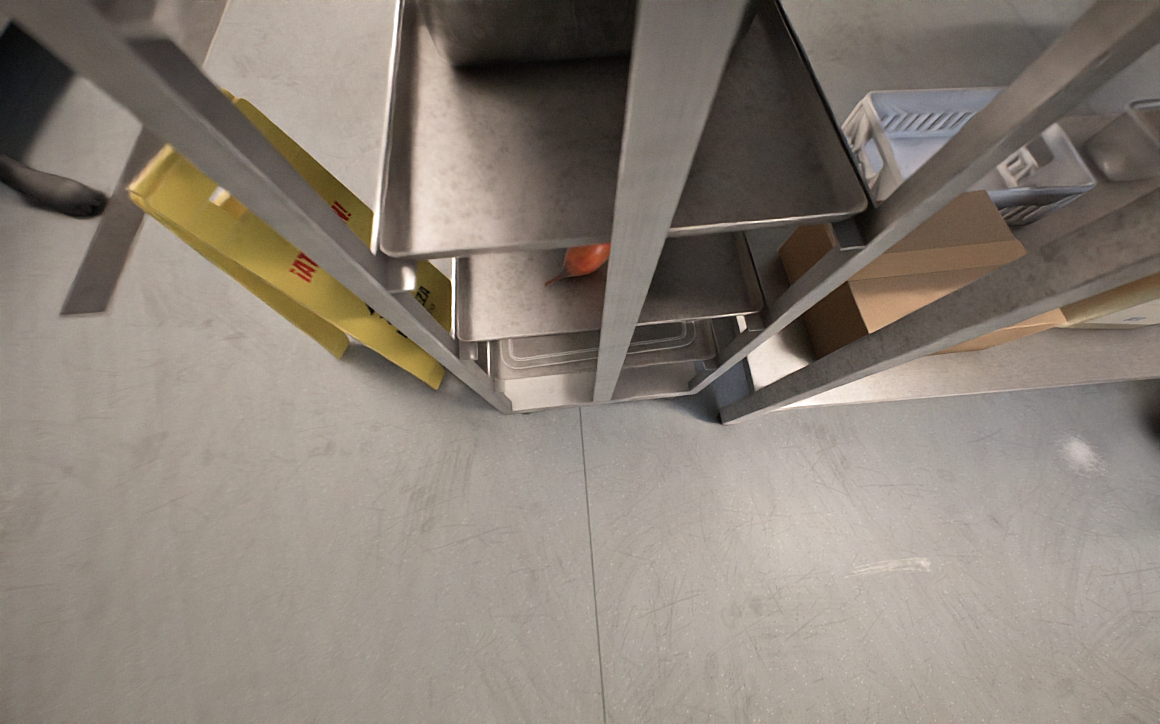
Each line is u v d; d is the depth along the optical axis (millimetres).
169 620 762
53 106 1267
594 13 315
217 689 724
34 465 866
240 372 944
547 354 620
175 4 118
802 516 831
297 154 533
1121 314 665
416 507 836
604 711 713
